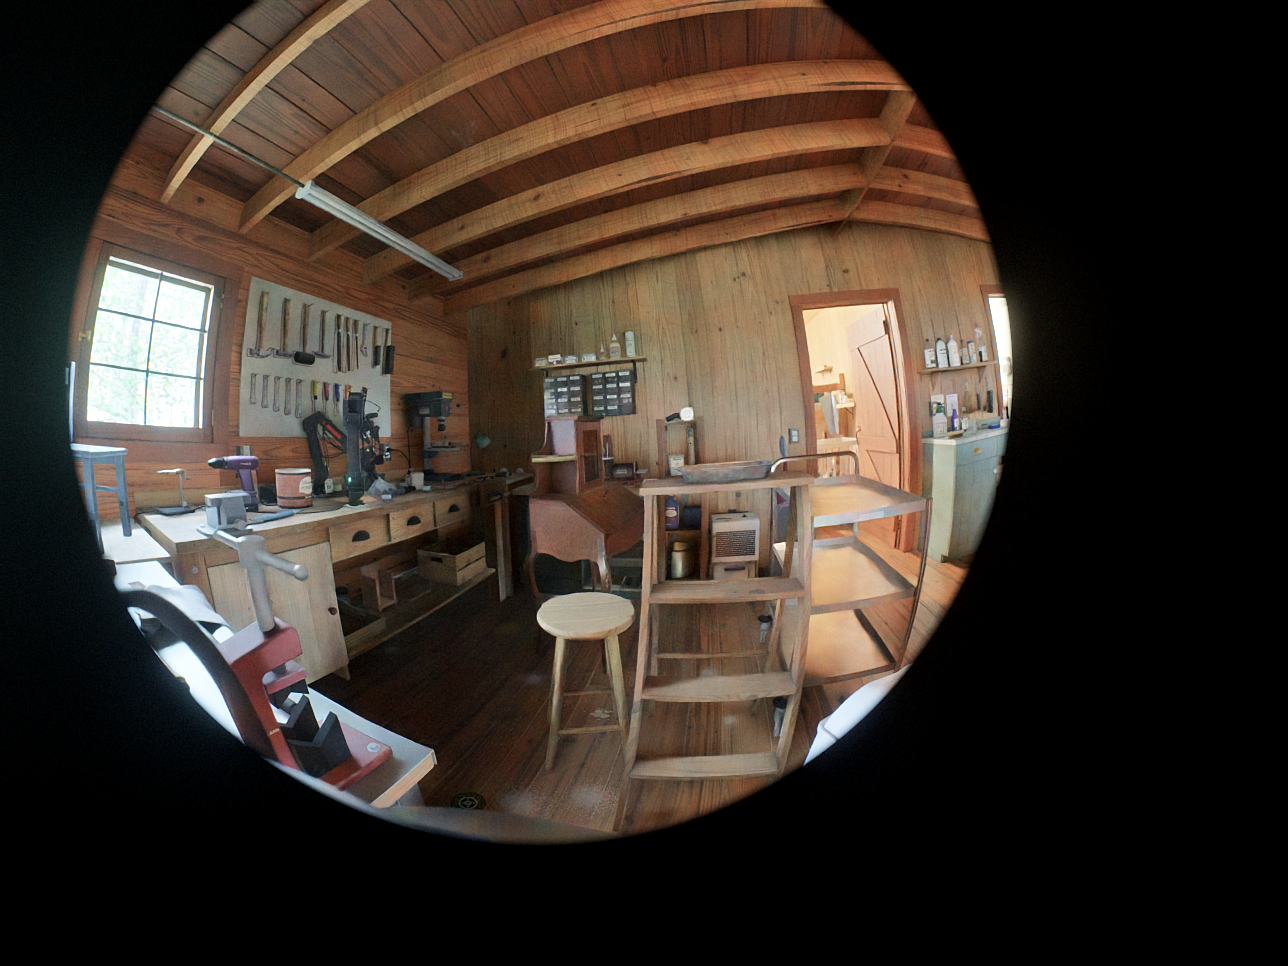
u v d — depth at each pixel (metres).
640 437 2.906
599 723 1.146
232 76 0.827
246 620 0.880
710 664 1.452
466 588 2.138
